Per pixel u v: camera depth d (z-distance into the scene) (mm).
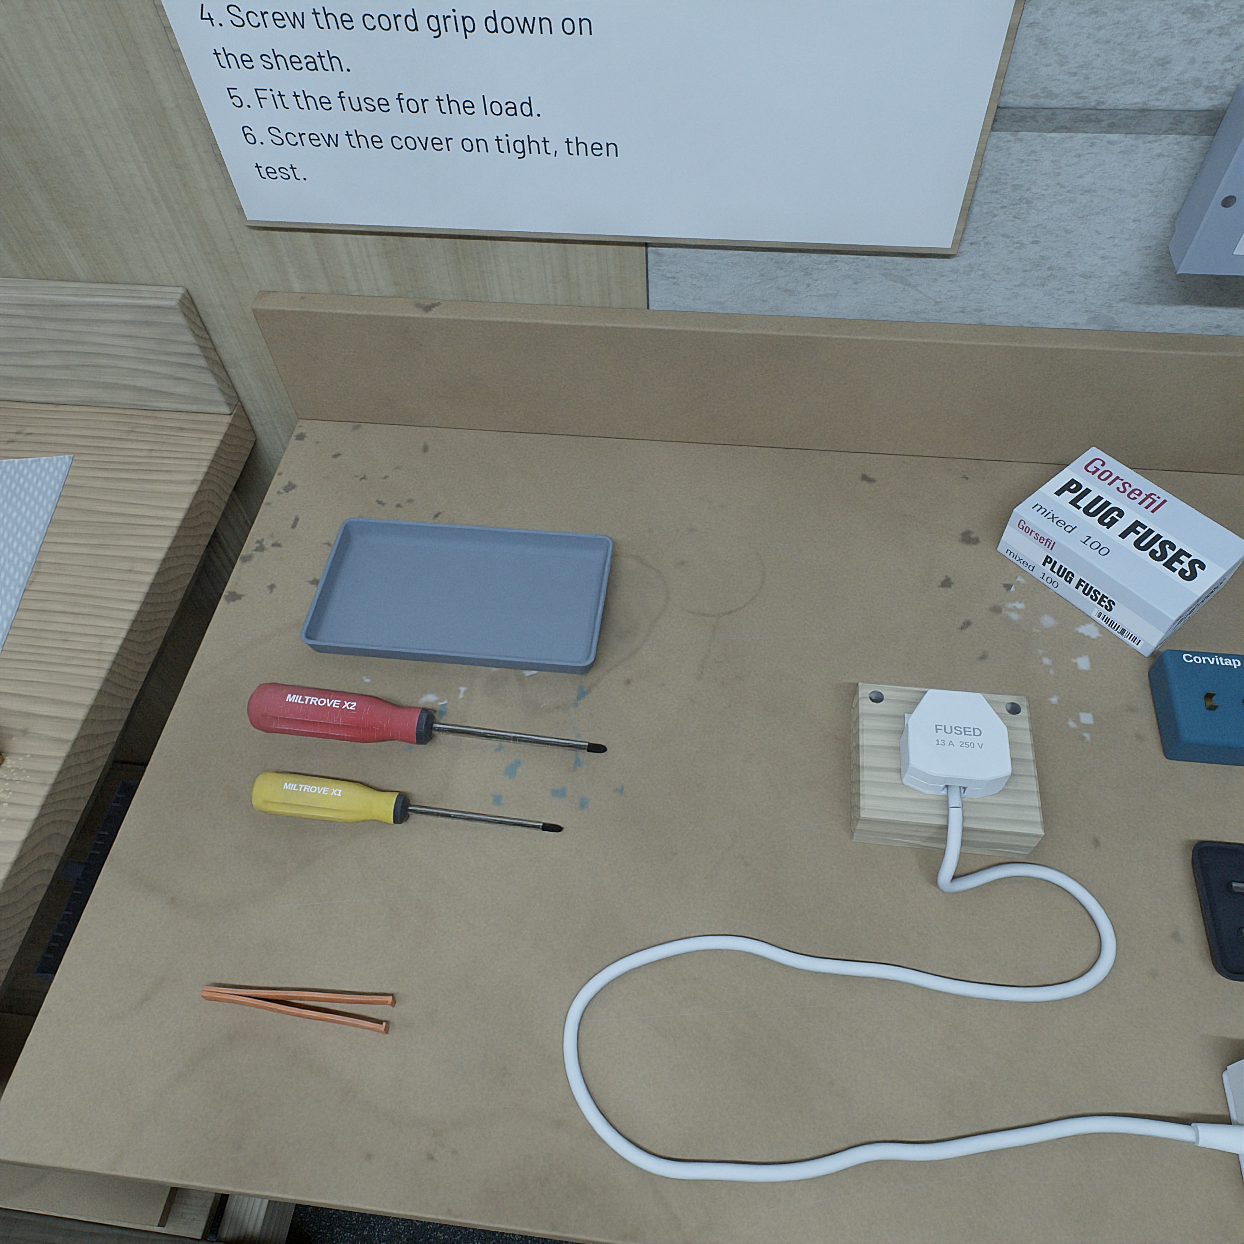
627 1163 449
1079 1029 474
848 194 550
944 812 502
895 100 506
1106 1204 434
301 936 513
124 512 686
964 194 542
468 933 511
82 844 1272
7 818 558
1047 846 526
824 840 532
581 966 499
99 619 634
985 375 624
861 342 615
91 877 1220
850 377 638
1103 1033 473
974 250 576
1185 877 514
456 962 503
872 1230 431
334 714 557
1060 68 490
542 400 686
